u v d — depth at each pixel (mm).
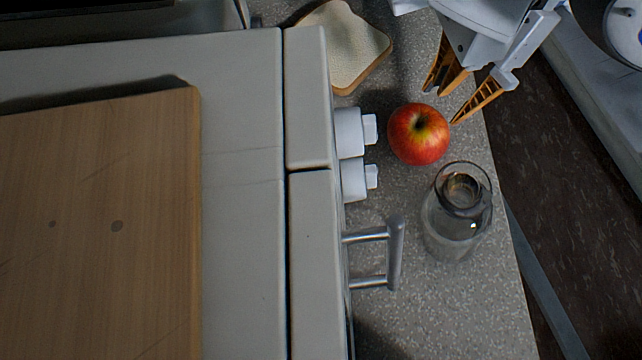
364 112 711
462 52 506
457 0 404
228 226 363
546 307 1300
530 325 582
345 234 422
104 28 541
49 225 344
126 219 348
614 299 1445
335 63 734
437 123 641
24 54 429
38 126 380
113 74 423
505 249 624
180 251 338
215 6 580
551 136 1695
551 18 573
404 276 604
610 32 321
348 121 470
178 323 317
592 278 1472
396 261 469
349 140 466
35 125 380
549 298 1311
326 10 781
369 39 757
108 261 334
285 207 381
